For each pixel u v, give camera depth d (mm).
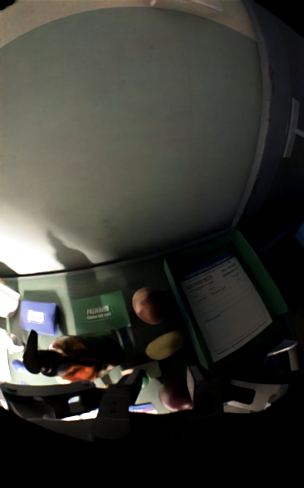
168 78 131
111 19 63
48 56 82
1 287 221
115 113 153
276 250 882
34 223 230
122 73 121
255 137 204
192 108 162
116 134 171
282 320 133
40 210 216
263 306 176
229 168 243
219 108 164
